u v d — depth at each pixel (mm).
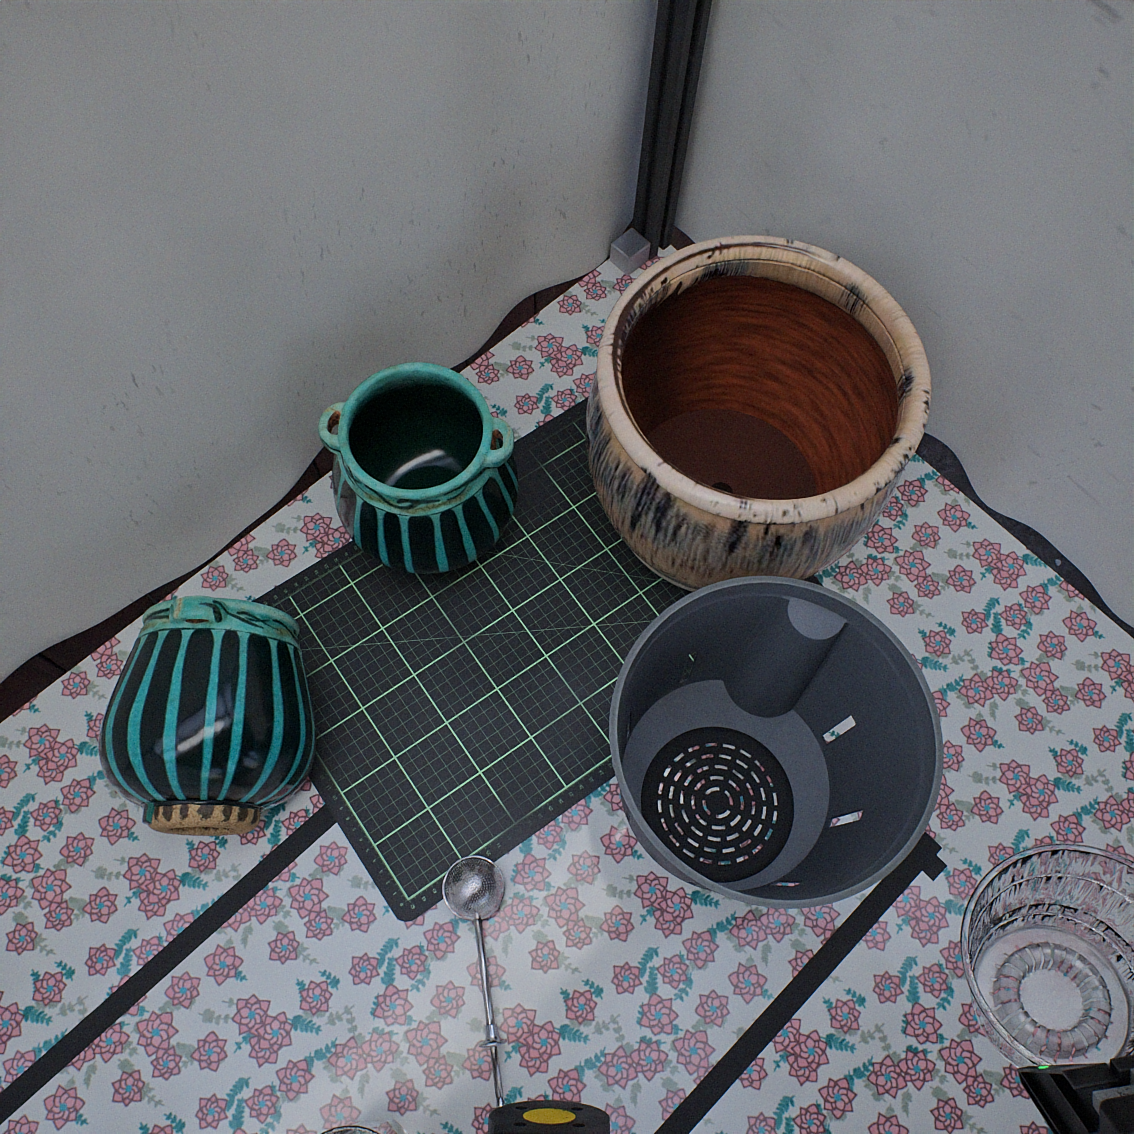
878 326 786
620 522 810
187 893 815
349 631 894
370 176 737
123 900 812
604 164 917
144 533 829
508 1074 773
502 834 834
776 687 810
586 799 849
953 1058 784
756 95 856
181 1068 770
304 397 882
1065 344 778
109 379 679
